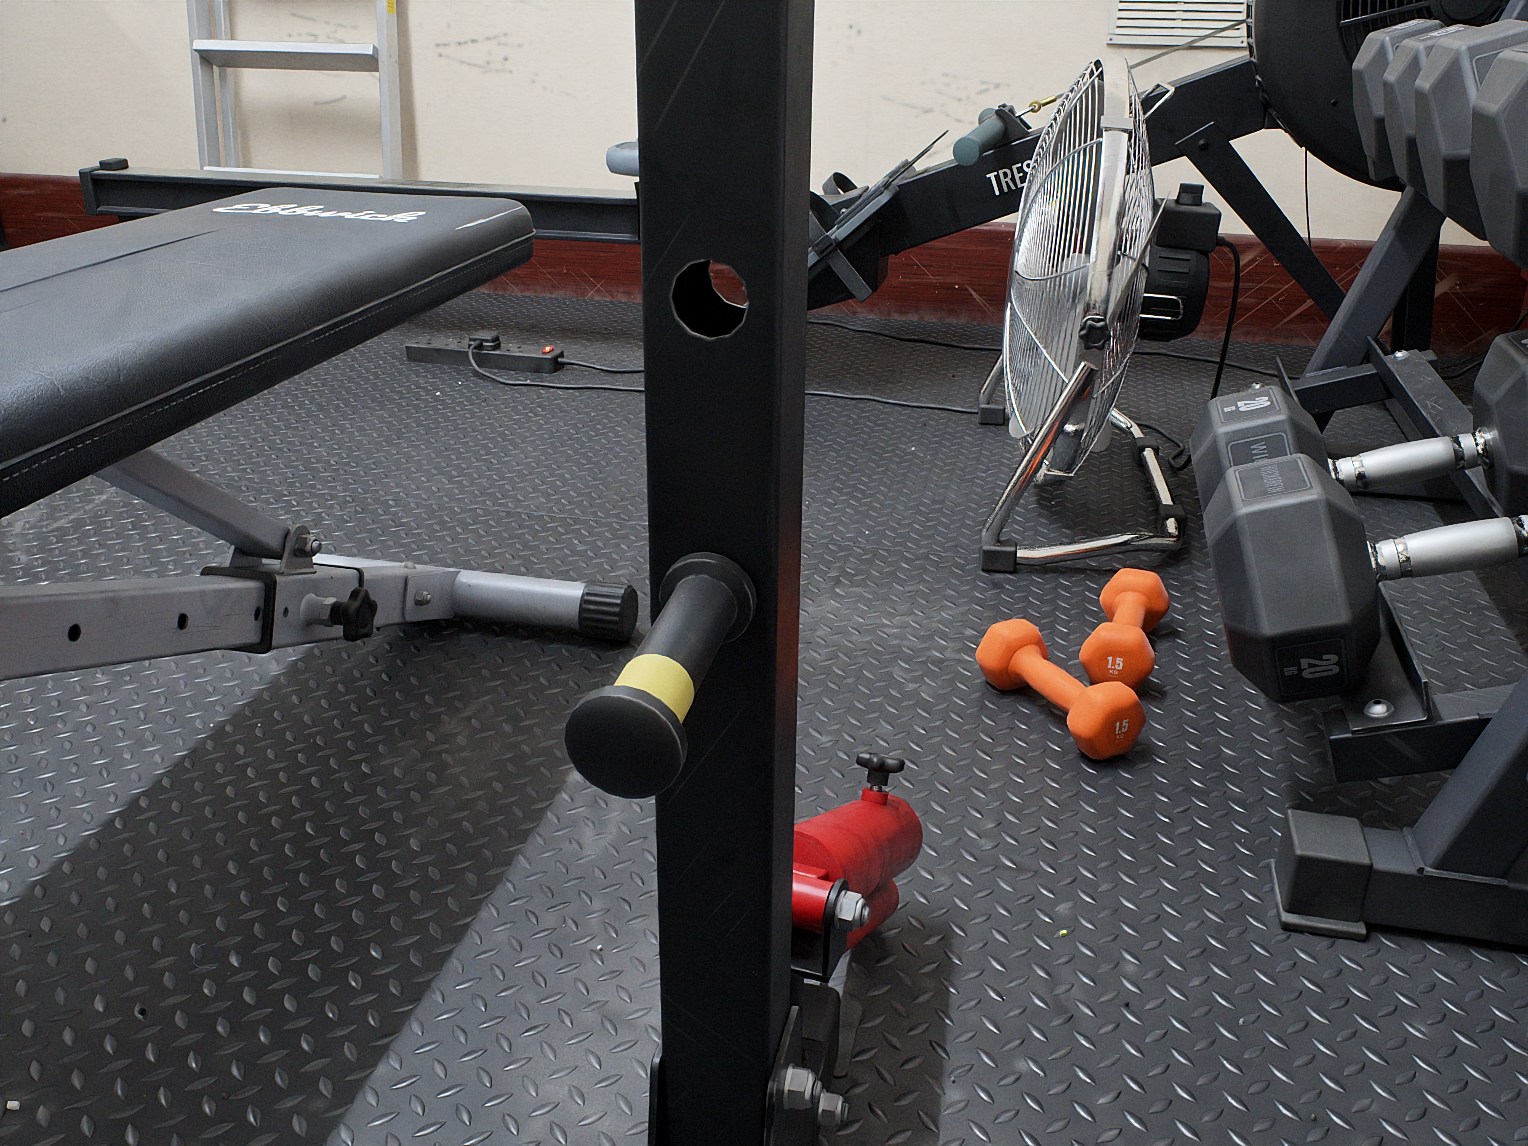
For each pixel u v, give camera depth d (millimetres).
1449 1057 835
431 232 1022
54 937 923
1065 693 1173
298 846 1022
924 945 926
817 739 1173
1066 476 1563
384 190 2270
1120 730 1131
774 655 504
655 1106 603
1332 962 915
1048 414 1436
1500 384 1067
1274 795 1101
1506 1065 830
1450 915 924
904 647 1335
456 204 1135
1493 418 1073
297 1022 852
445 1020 855
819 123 2512
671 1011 586
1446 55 977
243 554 1072
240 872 992
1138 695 1251
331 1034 842
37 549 1532
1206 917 957
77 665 832
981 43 2393
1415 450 1117
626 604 1315
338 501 1680
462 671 1279
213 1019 853
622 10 2511
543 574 1485
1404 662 990
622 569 1500
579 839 1034
